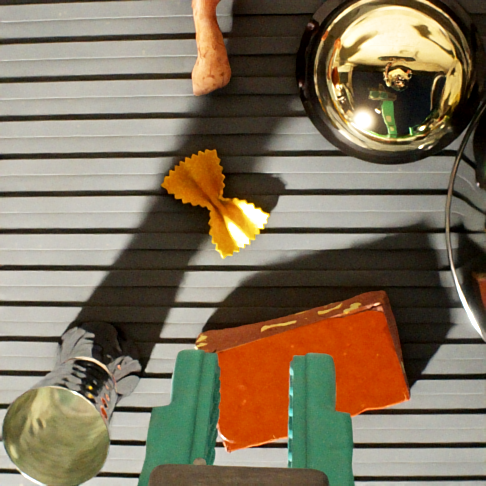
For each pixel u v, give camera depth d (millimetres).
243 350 500
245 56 490
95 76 497
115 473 544
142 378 529
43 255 519
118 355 507
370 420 526
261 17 485
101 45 492
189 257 514
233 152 501
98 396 451
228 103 496
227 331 516
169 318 520
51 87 498
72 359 494
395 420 525
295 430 253
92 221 514
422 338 516
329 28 461
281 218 507
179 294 519
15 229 517
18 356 533
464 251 453
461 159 483
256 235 508
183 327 523
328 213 505
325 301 515
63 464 463
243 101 495
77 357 494
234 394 506
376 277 508
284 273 511
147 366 529
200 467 189
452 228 483
